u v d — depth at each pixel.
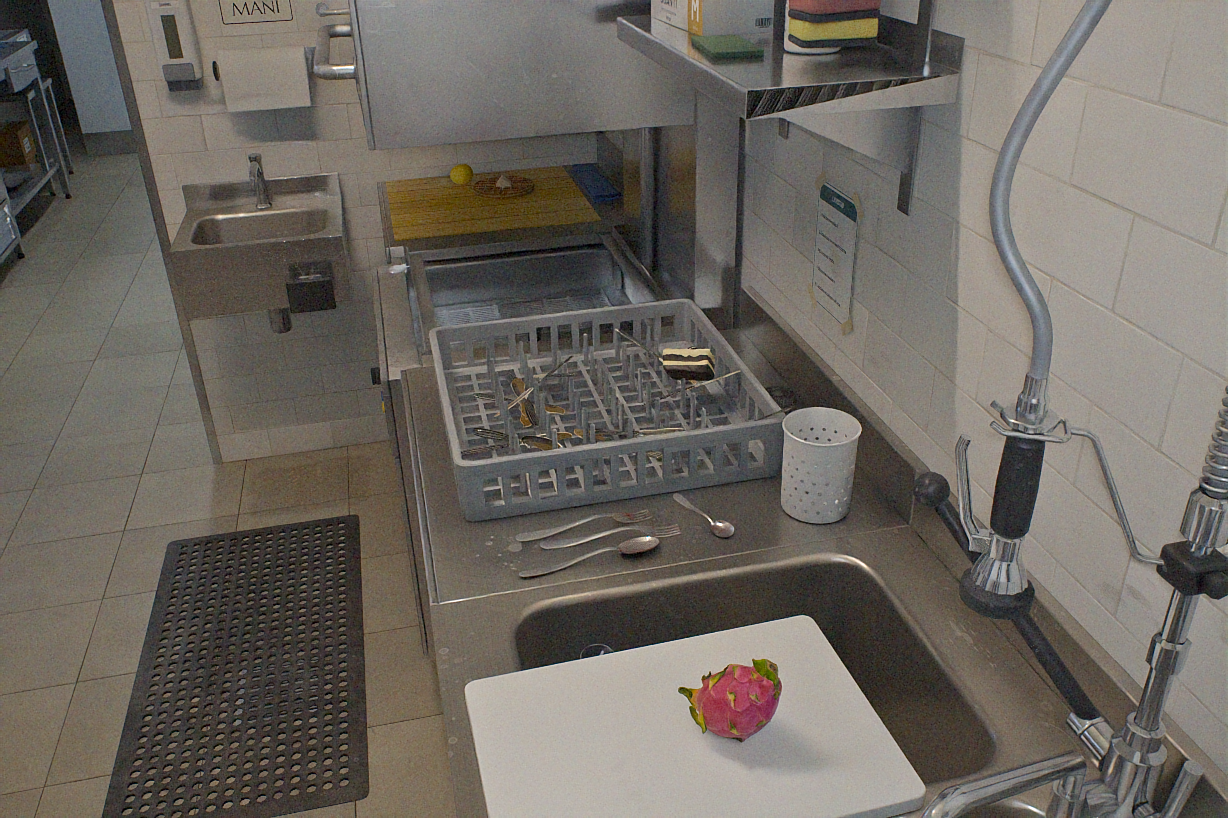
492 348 1.906
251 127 2.941
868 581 1.383
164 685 2.478
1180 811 0.925
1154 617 1.021
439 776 2.218
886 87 1.211
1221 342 0.890
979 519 1.320
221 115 2.908
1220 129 0.861
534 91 1.824
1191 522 0.838
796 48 1.358
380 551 2.943
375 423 3.463
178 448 3.492
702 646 1.222
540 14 1.766
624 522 1.487
